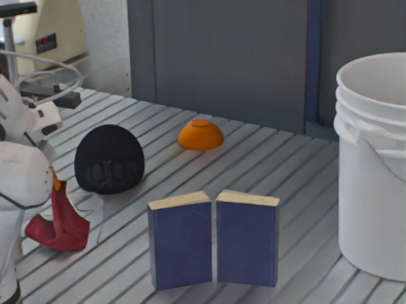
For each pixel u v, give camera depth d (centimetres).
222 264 163.6
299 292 161.9
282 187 200.7
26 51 295.2
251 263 162.1
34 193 120.2
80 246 177.0
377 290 162.1
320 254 173.9
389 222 159.2
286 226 185.7
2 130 155.0
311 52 221.8
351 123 156.5
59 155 218.6
